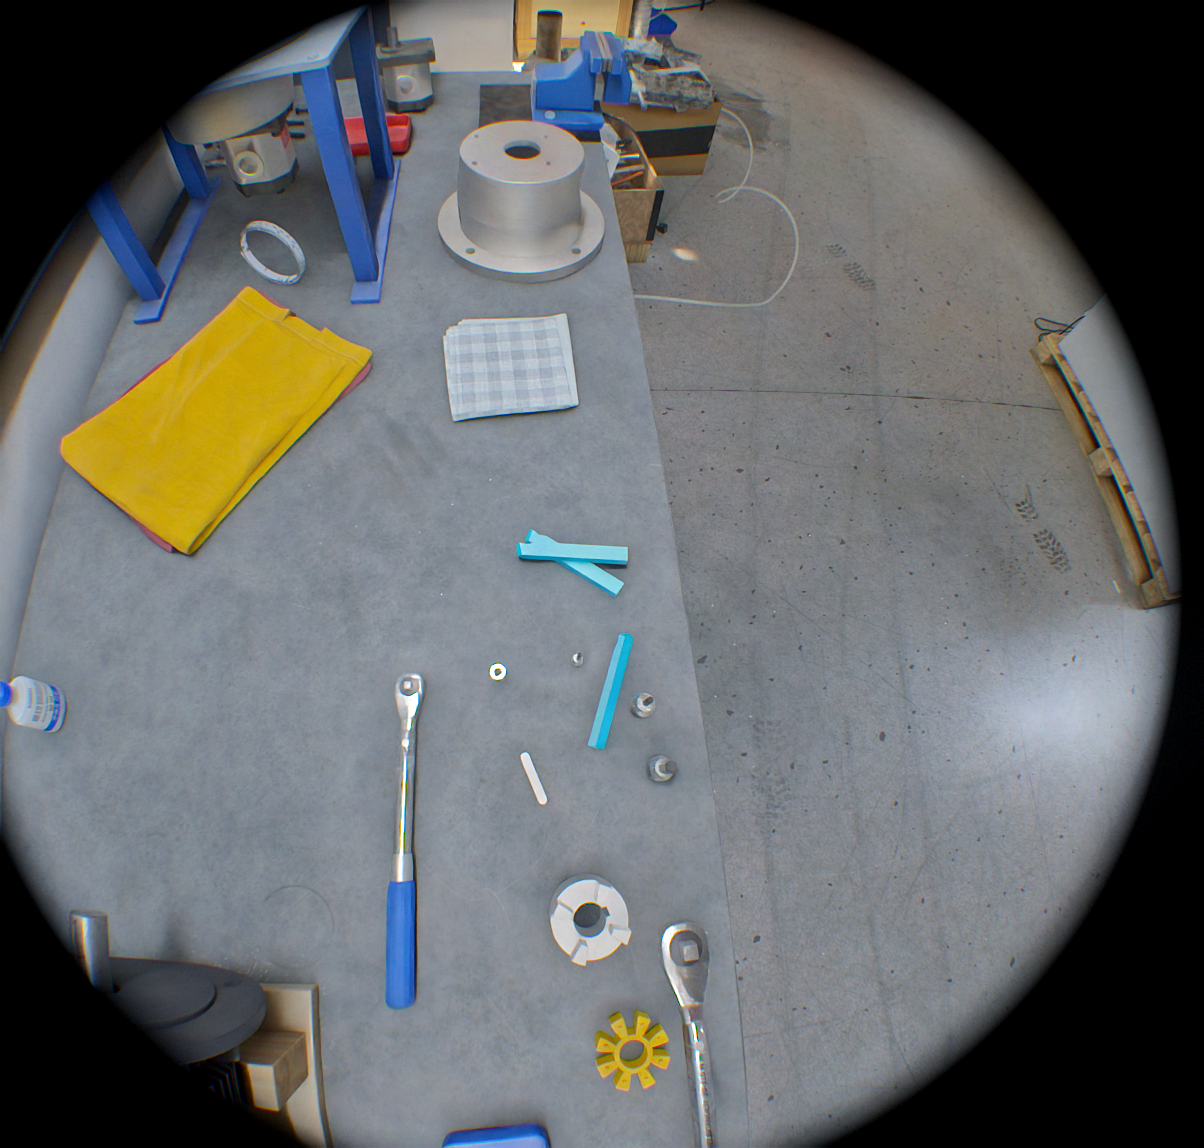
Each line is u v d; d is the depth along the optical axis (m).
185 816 0.464
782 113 2.569
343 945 0.438
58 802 0.454
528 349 0.677
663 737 0.524
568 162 0.654
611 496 0.617
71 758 0.470
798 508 1.631
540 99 0.858
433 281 0.723
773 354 1.858
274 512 0.581
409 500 0.597
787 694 1.419
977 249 2.266
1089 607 1.590
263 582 0.552
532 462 0.626
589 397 0.666
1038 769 1.383
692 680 0.546
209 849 0.456
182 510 0.543
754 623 1.485
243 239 0.650
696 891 0.475
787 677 1.435
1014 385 1.930
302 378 0.627
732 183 2.242
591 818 0.493
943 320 2.025
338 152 0.536
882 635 1.499
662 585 0.582
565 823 0.489
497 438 0.635
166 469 0.565
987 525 1.669
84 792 0.461
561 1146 0.388
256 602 0.543
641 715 0.510
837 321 1.953
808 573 1.553
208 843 0.458
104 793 0.463
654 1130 0.397
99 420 0.571
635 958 0.452
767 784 1.331
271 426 0.597
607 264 0.759
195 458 0.578
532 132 0.678
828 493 1.659
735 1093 0.412
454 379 0.652
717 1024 0.434
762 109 2.563
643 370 0.688
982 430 1.820
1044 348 1.945
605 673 0.542
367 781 0.490
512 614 0.558
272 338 0.640
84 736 0.480
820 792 1.331
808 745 1.373
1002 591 1.583
